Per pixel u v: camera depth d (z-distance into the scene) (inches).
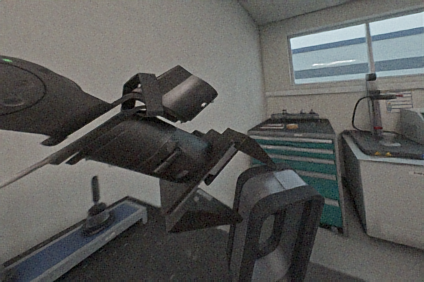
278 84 73.29
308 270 9.68
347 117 62.31
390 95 40.74
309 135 43.41
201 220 5.99
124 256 11.22
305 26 67.64
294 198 6.34
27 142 12.87
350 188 54.70
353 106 61.36
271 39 73.98
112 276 9.96
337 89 61.84
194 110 6.28
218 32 41.94
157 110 5.11
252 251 5.79
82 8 16.86
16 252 11.95
